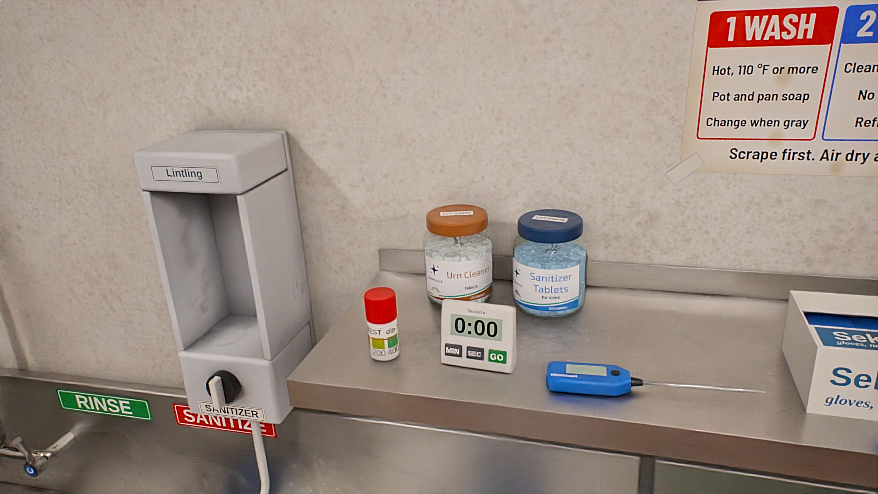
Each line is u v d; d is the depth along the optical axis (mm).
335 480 1146
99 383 1223
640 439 632
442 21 831
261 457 1070
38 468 1207
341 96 905
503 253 927
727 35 752
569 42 800
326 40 881
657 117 805
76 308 1191
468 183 902
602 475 993
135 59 969
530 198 886
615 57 792
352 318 849
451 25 830
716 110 784
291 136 948
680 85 785
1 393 1294
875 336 617
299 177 969
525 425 662
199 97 964
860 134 755
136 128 1014
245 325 1039
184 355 971
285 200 948
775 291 842
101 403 1230
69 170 1078
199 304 1003
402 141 905
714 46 760
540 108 838
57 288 1184
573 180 861
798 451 593
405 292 913
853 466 584
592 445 649
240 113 956
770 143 782
